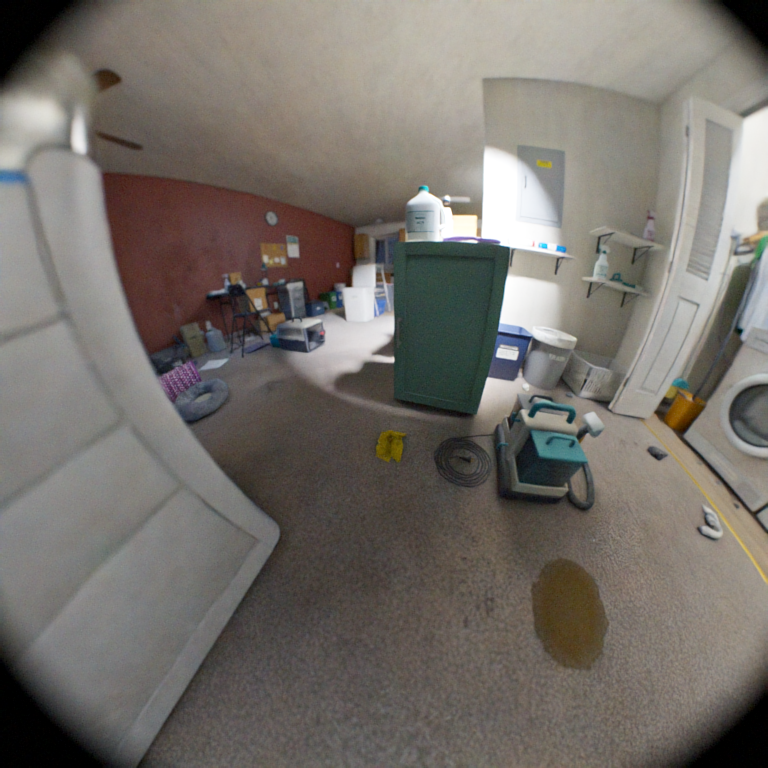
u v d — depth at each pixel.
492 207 1.006
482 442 0.773
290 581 0.300
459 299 0.676
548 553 0.332
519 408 0.974
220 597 0.171
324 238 3.853
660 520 0.250
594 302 0.996
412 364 0.881
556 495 0.432
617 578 0.191
